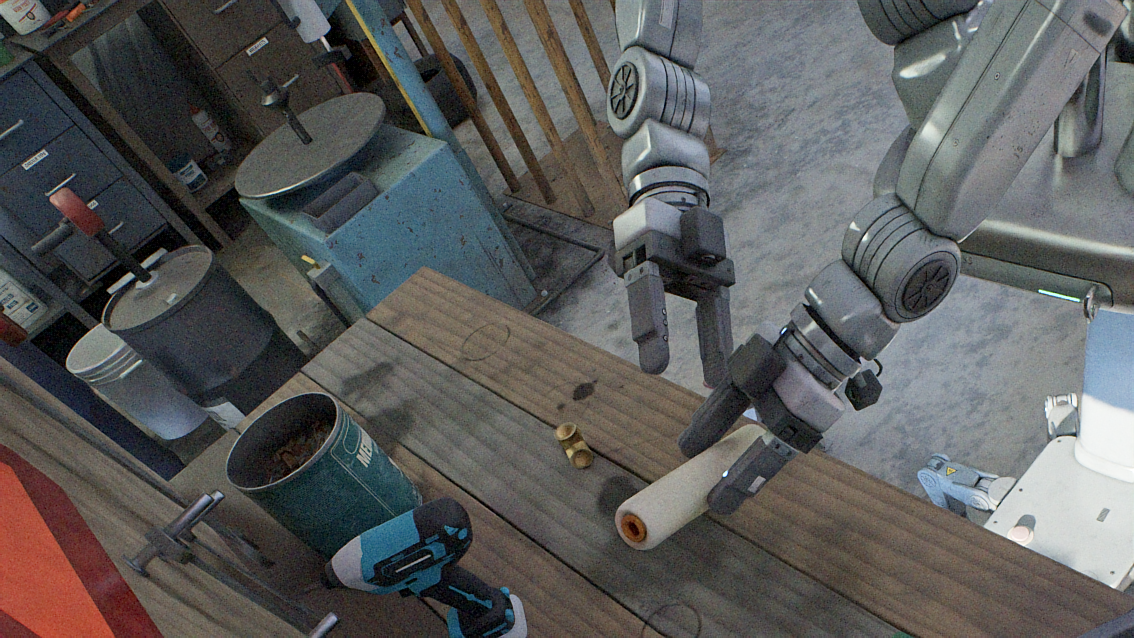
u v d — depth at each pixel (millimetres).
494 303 1307
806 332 606
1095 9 475
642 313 660
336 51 2124
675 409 1051
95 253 3669
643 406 1072
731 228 2841
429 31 2922
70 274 3909
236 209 4214
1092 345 1365
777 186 2894
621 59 671
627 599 910
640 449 1030
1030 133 530
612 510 988
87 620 387
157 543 648
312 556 1109
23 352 2100
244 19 3642
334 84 3990
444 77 3807
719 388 684
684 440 701
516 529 1043
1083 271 877
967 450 2043
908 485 2039
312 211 2408
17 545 401
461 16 2743
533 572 973
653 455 1018
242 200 2699
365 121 2523
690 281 698
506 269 2796
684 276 690
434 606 991
